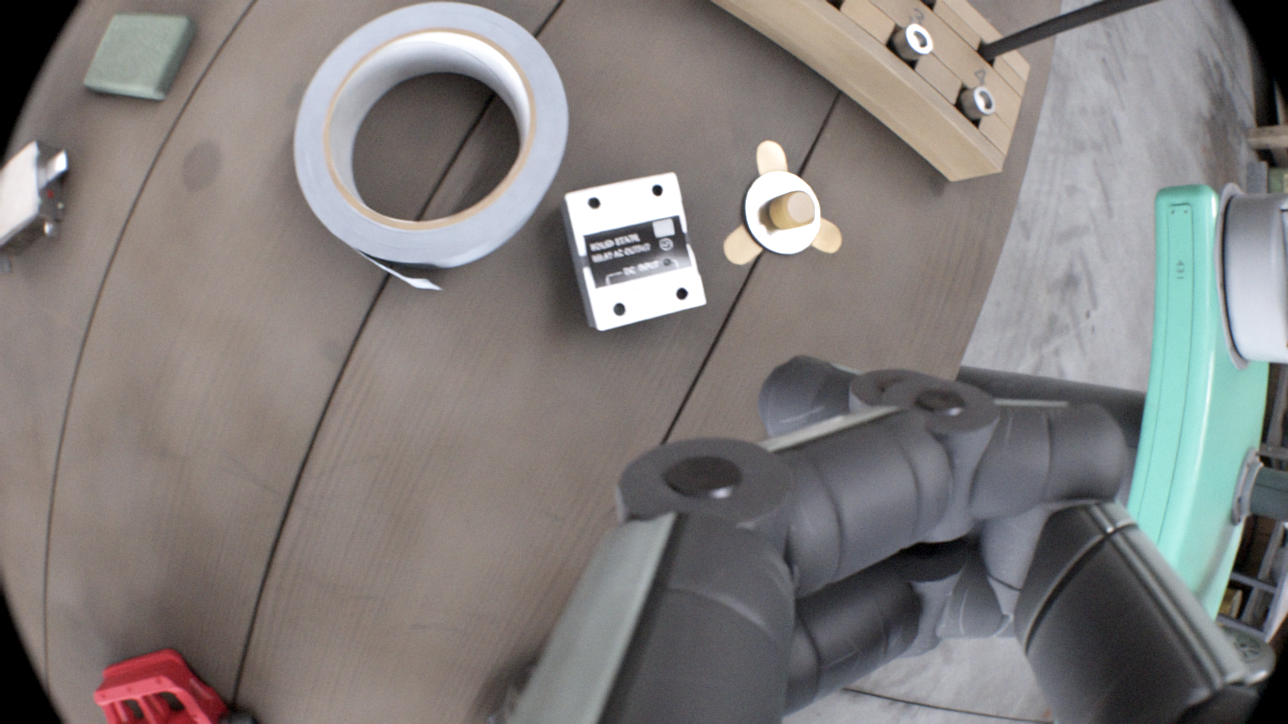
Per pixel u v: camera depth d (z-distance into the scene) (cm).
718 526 5.3
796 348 31.4
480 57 23.1
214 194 22.7
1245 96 194.8
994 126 28.7
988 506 6.9
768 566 5.1
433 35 21.1
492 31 21.5
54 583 20.7
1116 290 150.5
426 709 27.9
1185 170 164.4
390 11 24.1
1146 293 156.7
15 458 19.5
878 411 7.2
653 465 6.4
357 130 24.5
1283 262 29.5
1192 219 37.4
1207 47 176.4
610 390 29.0
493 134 26.3
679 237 26.0
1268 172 176.2
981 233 34.3
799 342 31.4
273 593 25.3
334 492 25.9
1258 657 28.9
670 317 29.4
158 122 21.1
